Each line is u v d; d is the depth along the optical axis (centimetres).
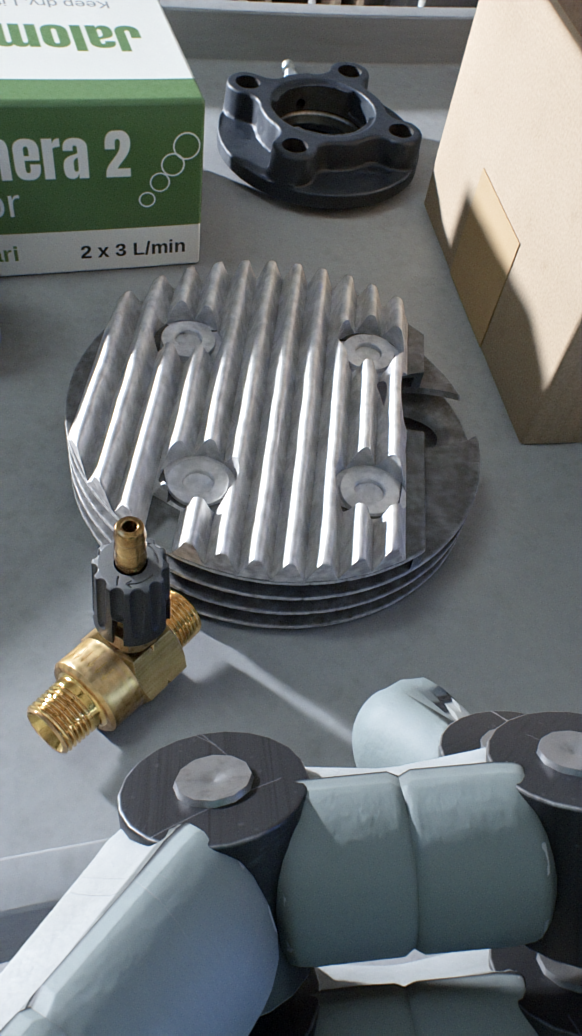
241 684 26.3
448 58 52.5
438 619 28.6
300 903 6.5
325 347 31.7
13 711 25.0
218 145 43.5
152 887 5.9
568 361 30.9
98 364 28.8
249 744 7.4
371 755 11.5
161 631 23.1
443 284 39.9
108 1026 5.1
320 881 6.5
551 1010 7.3
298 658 27.1
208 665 26.6
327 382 30.4
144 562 21.4
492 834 6.6
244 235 40.5
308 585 26.2
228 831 6.4
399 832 6.6
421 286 39.7
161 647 24.3
